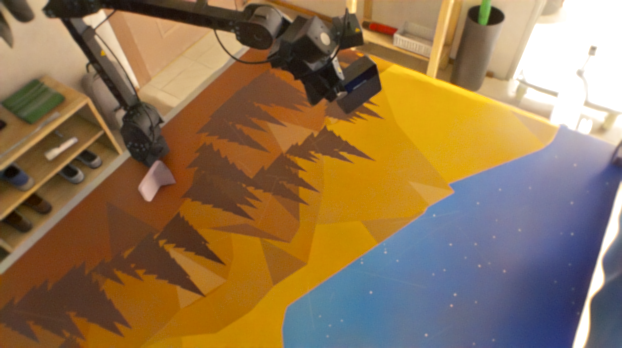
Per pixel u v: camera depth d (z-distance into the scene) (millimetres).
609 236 2049
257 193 1228
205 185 1253
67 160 2165
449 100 1410
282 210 1191
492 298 1019
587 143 1279
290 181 1247
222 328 1007
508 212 1154
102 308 1049
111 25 2438
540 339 959
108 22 2418
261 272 1086
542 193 1184
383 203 1189
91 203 1234
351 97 973
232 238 1146
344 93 921
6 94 2110
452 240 1113
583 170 1223
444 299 1023
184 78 2863
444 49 2606
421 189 1210
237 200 1217
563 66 2765
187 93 2775
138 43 2657
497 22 2407
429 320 996
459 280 1049
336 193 1216
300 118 1393
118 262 1120
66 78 2347
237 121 1398
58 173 2345
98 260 1126
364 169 1260
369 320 1003
